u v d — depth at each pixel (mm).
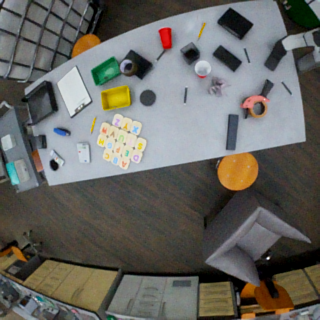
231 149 867
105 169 1083
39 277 2258
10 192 2660
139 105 934
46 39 1079
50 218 2510
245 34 709
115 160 1041
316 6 301
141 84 901
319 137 1407
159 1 1387
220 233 1260
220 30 739
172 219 1991
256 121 827
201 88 845
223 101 838
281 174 1597
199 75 769
